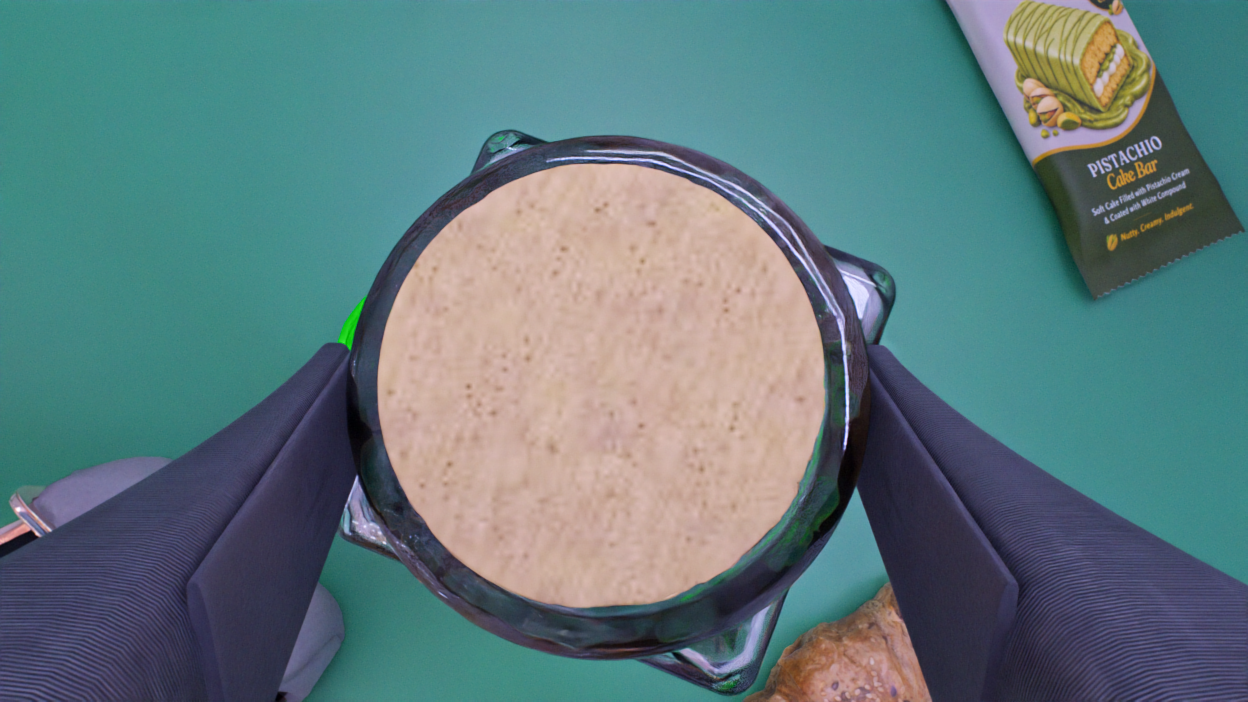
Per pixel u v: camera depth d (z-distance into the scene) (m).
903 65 0.477
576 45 0.474
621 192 0.101
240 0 0.472
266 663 0.086
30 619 0.066
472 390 0.099
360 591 0.439
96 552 0.074
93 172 0.460
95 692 0.063
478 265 0.100
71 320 0.451
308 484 0.098
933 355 0.460
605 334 0.099
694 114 0.471
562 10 0.476
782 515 0.096
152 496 0.082
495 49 0.473
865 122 0.473
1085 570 0.073
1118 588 0.071
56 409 0.446
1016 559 0.077
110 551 0.074
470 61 0.472
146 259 0.455
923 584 0.092
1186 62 0.481
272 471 0.089
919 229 0.467
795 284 0.099
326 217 0.460
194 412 0.447
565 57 0.473
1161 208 0.450
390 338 0.100
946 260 0.466
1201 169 0.450
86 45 0.467
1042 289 0.465
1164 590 0.070
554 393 0.098
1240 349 0.464
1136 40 0.456
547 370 0.099
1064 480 0.454
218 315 0.453
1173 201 0.451
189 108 0.465
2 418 0.444
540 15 0.475
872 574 0.446
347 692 0.434
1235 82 0.481
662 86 0.473
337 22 0.472
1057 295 0.465
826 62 0.476
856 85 0.475
